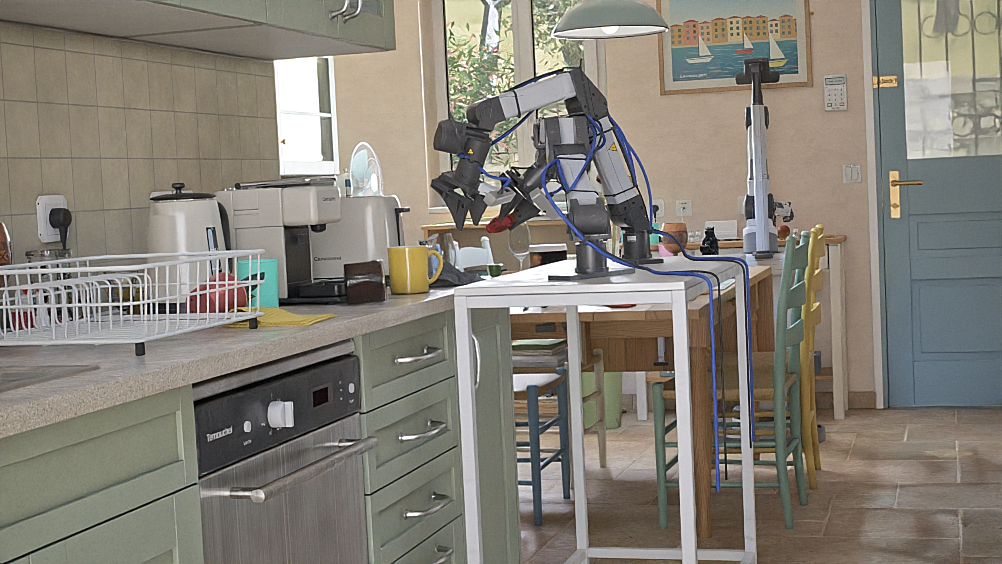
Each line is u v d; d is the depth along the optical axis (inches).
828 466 221.84
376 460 105.16
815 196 273.97
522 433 232.83
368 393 103.26
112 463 72.12
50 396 64.23
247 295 99.98
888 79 268.46
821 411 273.31
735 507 197.52
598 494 210.24
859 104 270.43
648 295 108.25
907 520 184.98
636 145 282.92
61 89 107.54
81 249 109.54
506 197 129.31
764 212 236.76
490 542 130.19
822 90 272.16
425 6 297.47
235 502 84.22
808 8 271.00
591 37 212.72
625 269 118.81
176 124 123.68
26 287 82.19
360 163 286.56
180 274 101.93
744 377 141.08
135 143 117.30
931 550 169.76
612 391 264.81
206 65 129.00
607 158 133.04
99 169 112.18
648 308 165.26
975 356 268.36
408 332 111.21
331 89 275.27
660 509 187.45
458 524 121.02
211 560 81.27
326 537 96.24
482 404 129.11
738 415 207.36
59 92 107.29
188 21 107.61
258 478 87.10
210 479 81.47
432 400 115.88
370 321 99.80
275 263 102.37
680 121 280.15
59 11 98.26
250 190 111.71
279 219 111.18
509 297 111.27
